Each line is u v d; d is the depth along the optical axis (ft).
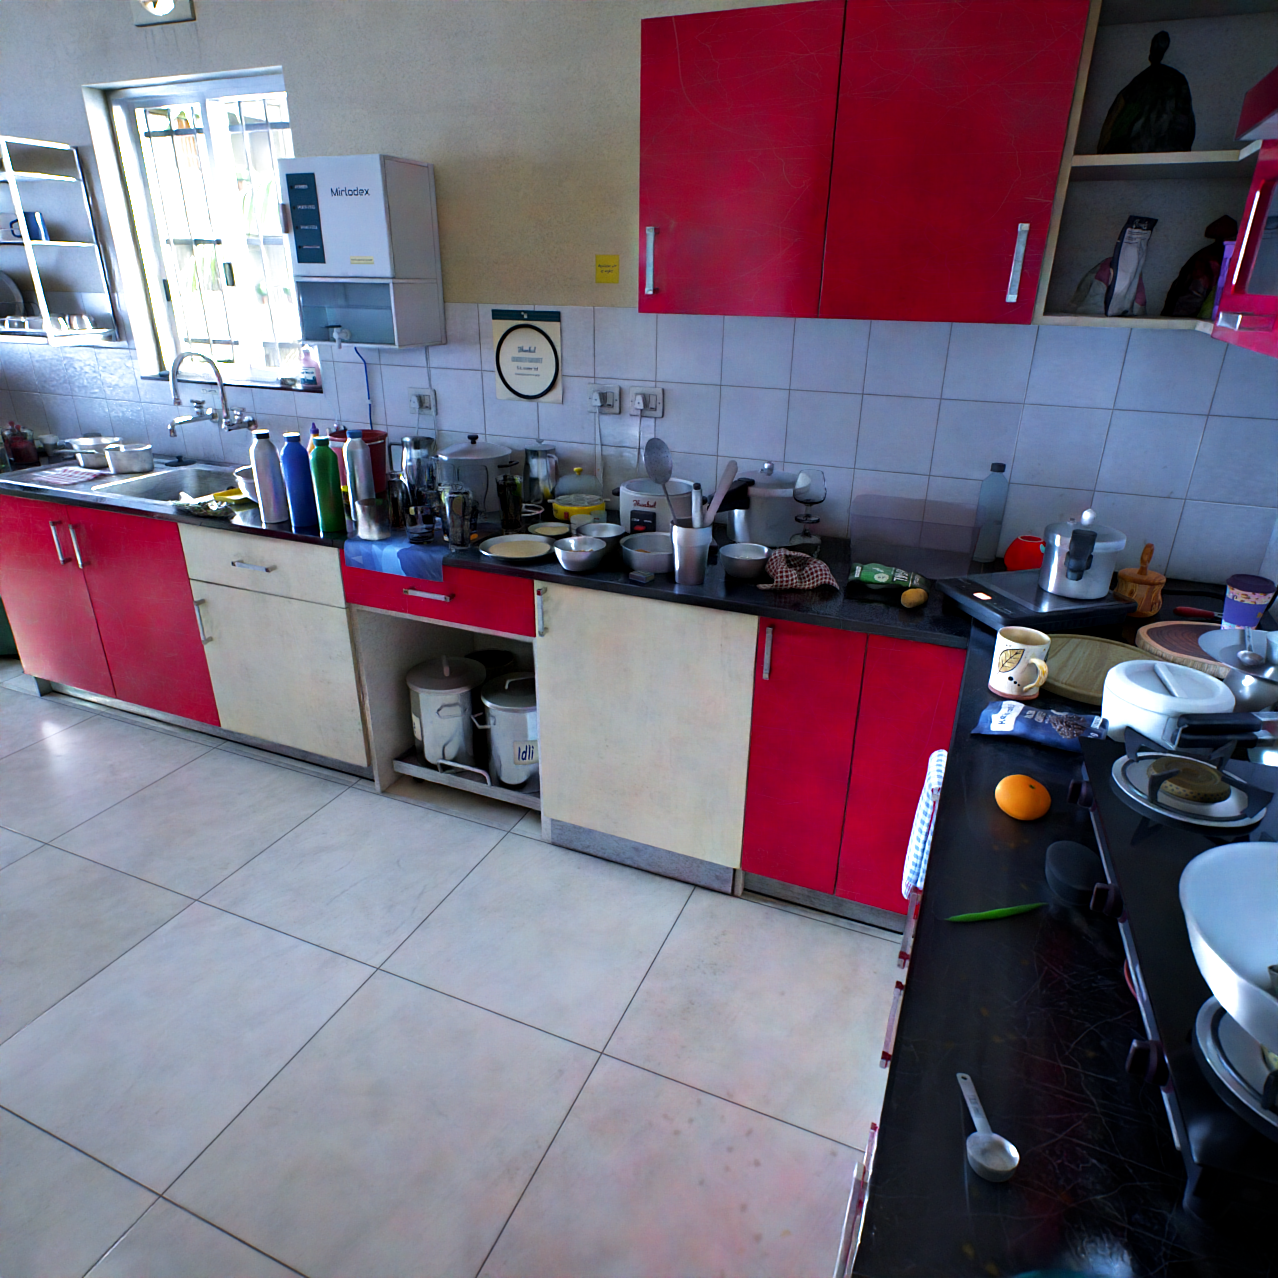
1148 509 6.876
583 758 7.568
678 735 7.069
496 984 6.558
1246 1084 2.195
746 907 7.395
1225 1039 2.364
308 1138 5.374
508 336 8.534
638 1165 5.238
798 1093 5.714
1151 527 6.915
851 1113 5.582
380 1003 6.374
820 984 6.599
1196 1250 2.132
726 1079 5.807
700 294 6.599
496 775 8.498
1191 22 5.705
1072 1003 2.857
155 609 9.188
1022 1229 2.174
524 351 8.525
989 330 6.858
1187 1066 2.286
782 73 5.837
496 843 8.182
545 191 7.890
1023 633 5.028
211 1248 4.763
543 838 8.222
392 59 8.006
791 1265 4.718
